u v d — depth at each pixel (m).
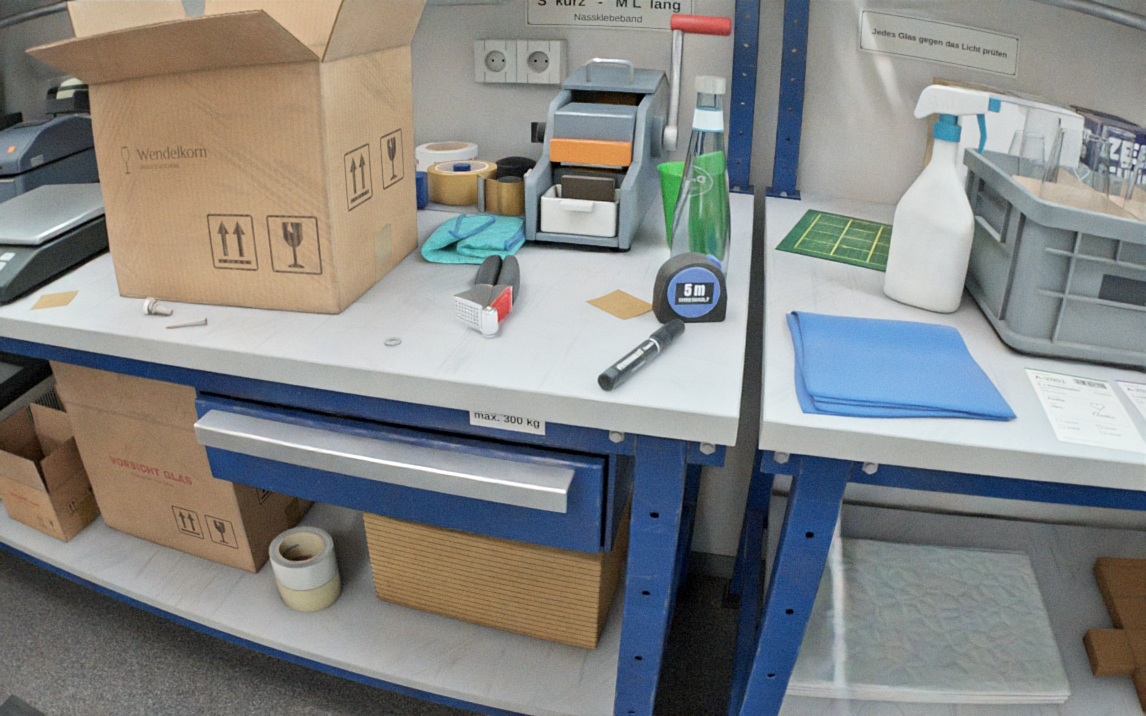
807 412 0.629
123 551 1.333
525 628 1.203
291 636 1.183
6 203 1.070
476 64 1.313
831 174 1.298
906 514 1.483
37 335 0.800
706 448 0.668
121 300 0.845
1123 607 1.136
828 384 0.659
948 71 1.159
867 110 1.231
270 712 1.345
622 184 0.931
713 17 1.005
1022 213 0.707
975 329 0.793
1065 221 0.654
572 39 1.302
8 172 1.196
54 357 0.844
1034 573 1.250
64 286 0.895
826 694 1.076
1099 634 1.087
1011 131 0.926
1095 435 0.589
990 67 1.130
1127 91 1.066
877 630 1.162
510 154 1.427
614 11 1.259
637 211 0.993
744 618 1.269
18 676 1.311
